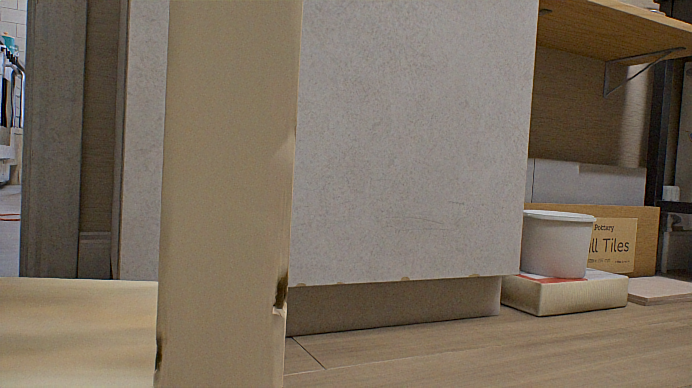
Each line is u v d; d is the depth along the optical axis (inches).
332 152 27.18
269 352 4.70
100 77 32.36
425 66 29.54
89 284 14.87
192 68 4.49
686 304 42.52
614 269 49.00
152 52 22.79
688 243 62.24
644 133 57.86
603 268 48.25
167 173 4.51
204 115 4.52
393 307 31.59
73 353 9.61
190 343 4.61
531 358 27.27
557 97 51.13
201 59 4.50
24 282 14.66
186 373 4.61
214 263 4.60
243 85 4.55
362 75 27.70
